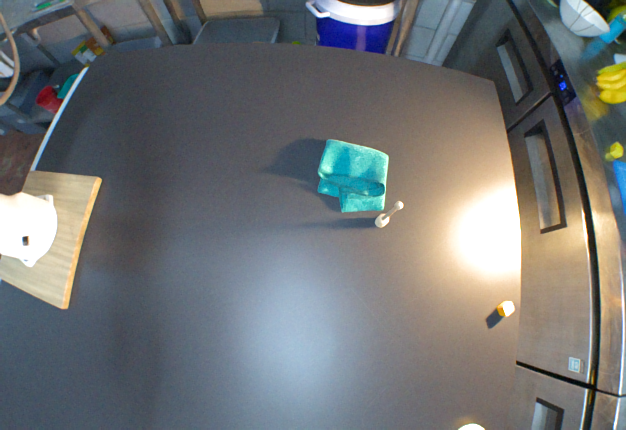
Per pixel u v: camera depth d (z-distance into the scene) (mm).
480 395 365
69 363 378
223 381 382
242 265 434
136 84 556
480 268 427
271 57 562
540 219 551
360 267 431
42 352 380
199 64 563
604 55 471
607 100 395
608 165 361
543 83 524
